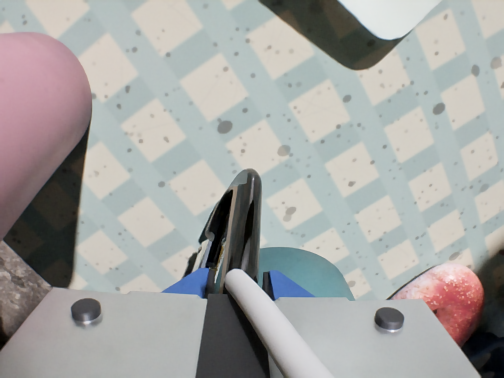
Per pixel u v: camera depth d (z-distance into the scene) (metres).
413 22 0.146
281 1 0.152
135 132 0.174
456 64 0.172
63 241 0.199
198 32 0.155
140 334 0.061
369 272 0.232
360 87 0.175
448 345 0.061
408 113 0.183
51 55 0.129
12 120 0.091
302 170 0.193
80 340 0.057
